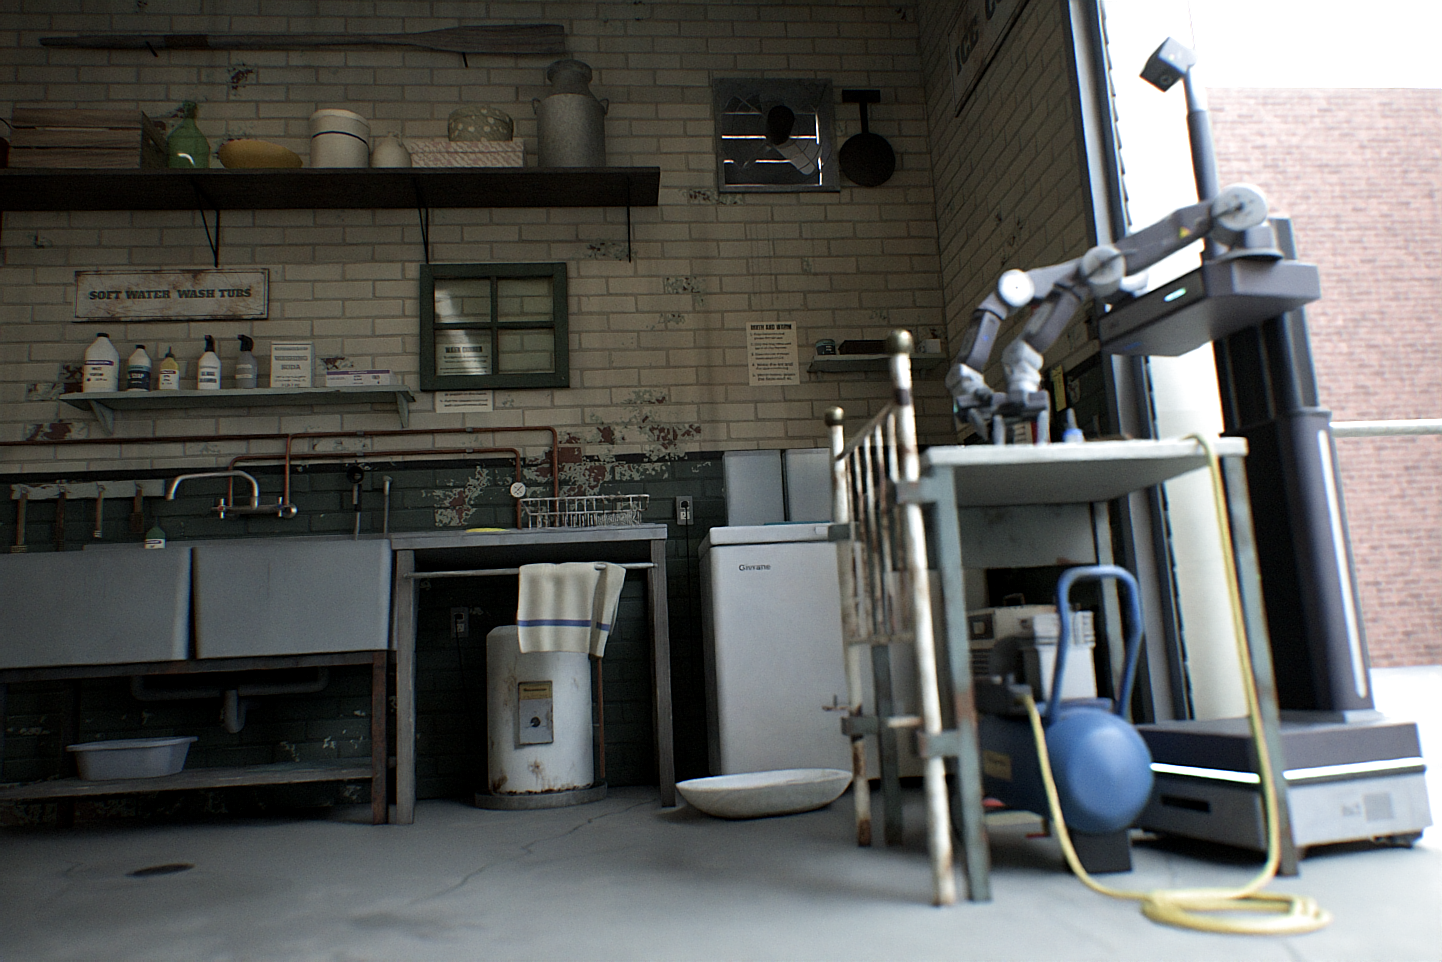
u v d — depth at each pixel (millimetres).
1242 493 1995
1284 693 2292
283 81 4175
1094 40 2888
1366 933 1513
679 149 4286
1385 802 2048
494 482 3975
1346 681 2166
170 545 3788
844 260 4271
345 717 3773
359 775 3184
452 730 3800
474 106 3943
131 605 3169
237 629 3191
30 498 3779
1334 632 2185
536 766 3377
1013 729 2172
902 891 1930
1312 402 2289
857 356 4021
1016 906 1775
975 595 3446
